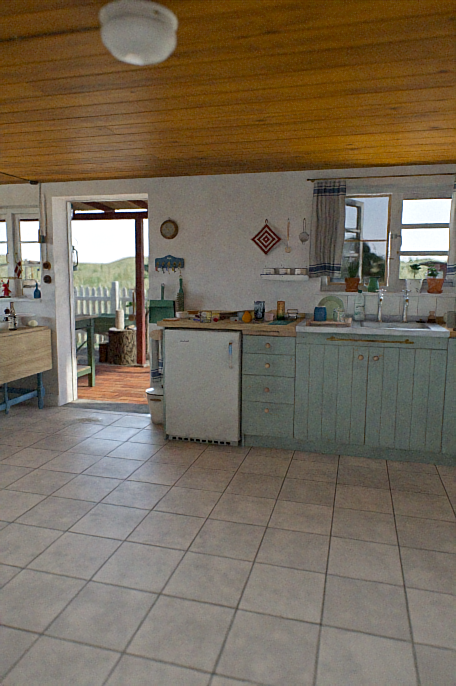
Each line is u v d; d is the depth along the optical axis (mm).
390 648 1593
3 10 1445
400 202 3645
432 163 3364
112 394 4906
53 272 4292
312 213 3608
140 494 2688
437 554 2133
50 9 1442
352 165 3445
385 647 1597
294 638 1633
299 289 3751
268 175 3705
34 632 1653
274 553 2130
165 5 1411
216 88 2038
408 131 2622
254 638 1632
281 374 3276
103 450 3351
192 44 1648
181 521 2399
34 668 1500
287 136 2737
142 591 1868
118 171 3716
